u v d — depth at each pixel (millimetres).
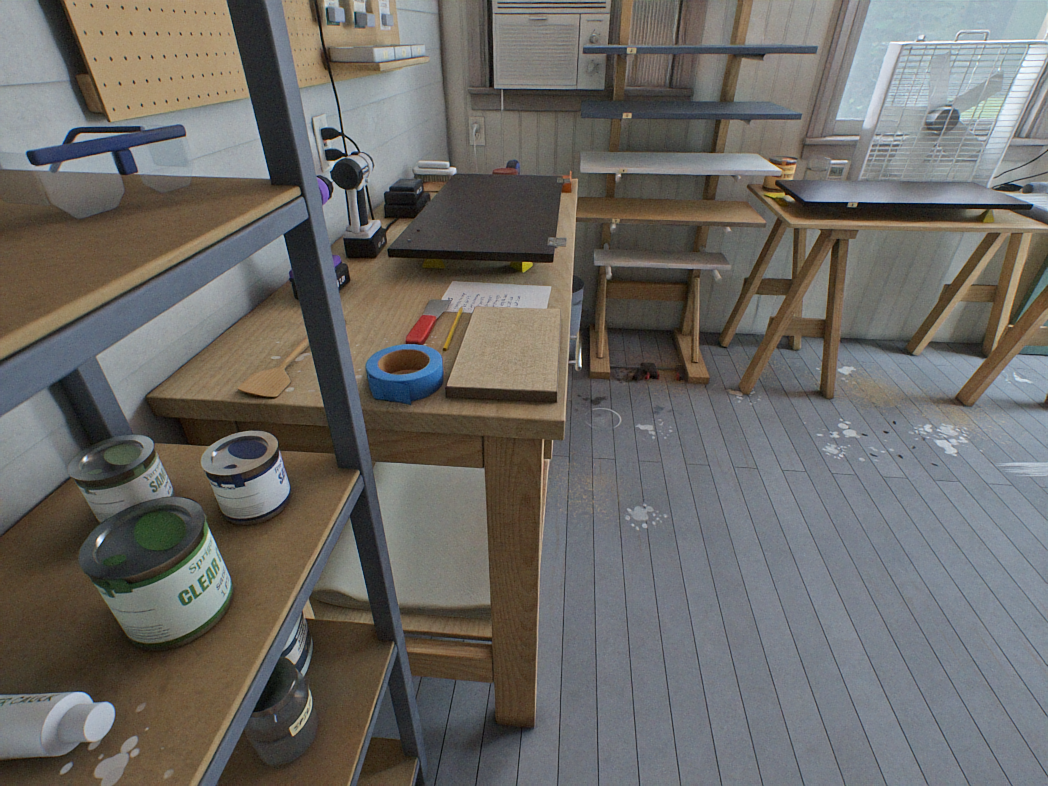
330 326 583
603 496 1876
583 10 2150
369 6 1481
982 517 1806
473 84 2385
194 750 422
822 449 2094
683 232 2652
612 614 1495
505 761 1195
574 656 1394
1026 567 1640
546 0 2144
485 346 882
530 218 1321
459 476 1550
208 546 488
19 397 258
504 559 954
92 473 576
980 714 1288
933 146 2356
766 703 1301
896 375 2551
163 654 486
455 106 2451
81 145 404
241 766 737
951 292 2555
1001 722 1274
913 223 1945
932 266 2633
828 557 1663
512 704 1205
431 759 1198
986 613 1509
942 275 2651
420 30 2029
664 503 1849
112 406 699
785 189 2118
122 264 332
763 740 1234
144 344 789
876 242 2597
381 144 1692
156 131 463
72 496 650
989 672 1371
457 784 1159
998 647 1427
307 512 628
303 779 724
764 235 2625
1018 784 1172
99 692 459
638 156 2263
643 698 1308
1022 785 1171
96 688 462
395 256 1139
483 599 1189
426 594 1216
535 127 2465
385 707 1289
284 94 467
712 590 1561
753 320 2861
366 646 878
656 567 1627
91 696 456
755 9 2170
